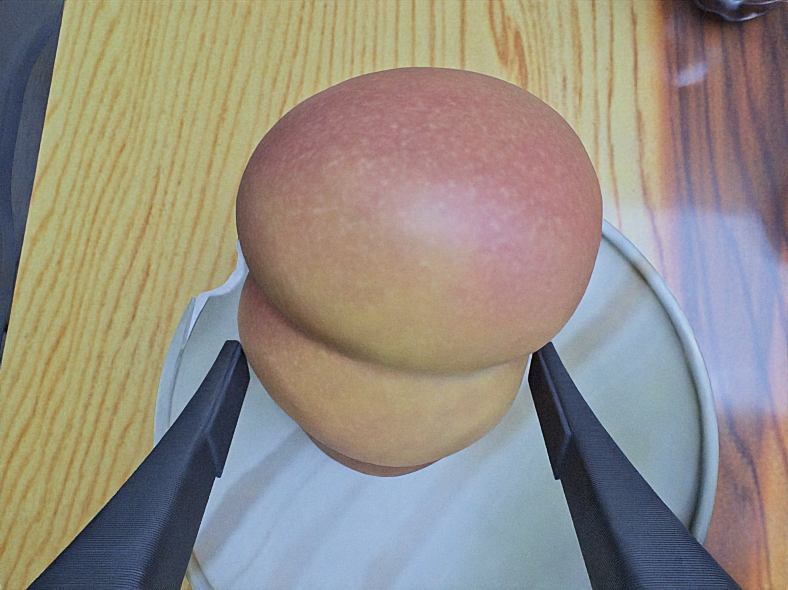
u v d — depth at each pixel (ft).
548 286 0.294
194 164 1.023
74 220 1.026
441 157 0.283
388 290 0.285
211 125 1.029
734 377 0.930
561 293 0.300
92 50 1.058
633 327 0.835
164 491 0.317
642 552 0.285
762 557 0.900
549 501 0.875
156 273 1.007
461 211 0.278
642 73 0.990
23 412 0.996
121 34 1.057
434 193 0.277
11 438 0.993
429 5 1.027
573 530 0.850
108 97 1.046
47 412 0.993
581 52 1.000
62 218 1.028
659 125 0.979
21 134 1.384
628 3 1.004
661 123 0.979
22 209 1.415
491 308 0.290
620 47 0.997
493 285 0.284
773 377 0.926
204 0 1.054
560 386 0.394
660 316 0.811
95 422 0.987
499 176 0.285
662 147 0.975
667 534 0.294
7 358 1.008
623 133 0.981
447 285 0.281
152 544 0.291
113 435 0.982
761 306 0.938
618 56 0.996
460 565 0.873
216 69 1.039
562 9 1.010
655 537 0.292
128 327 1.000
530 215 0.286
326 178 0.288
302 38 1.035
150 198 1.022
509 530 0.880
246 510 0.861
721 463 0.917
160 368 0.989
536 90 0.998
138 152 1.032
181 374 0.843
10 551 0.973
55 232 1.026
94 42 1.059
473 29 1.017
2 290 0.998
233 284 0.862
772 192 0.956
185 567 0.329
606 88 0.991
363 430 0.360
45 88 1.449
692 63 0.986
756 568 0.899
